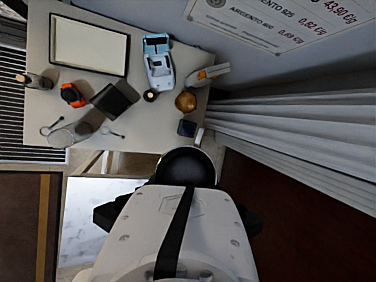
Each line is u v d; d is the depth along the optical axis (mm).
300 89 791
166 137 592
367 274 581
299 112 424
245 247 97
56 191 1172
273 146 532
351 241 632
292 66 643
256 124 562
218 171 1647
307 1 296
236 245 97
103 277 72
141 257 73
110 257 80
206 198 148
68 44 444
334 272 671
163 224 104
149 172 1395
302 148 429
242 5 335
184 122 553
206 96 619
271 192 1024
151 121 563
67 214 584
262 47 498
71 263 618
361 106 301
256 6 331
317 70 640
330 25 349
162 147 593
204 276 76
